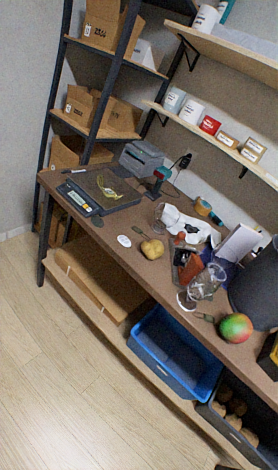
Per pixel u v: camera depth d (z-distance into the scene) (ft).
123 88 4.106
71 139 4.405
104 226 2.590
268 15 2.318
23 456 2.651
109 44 2.499
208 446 3.676
